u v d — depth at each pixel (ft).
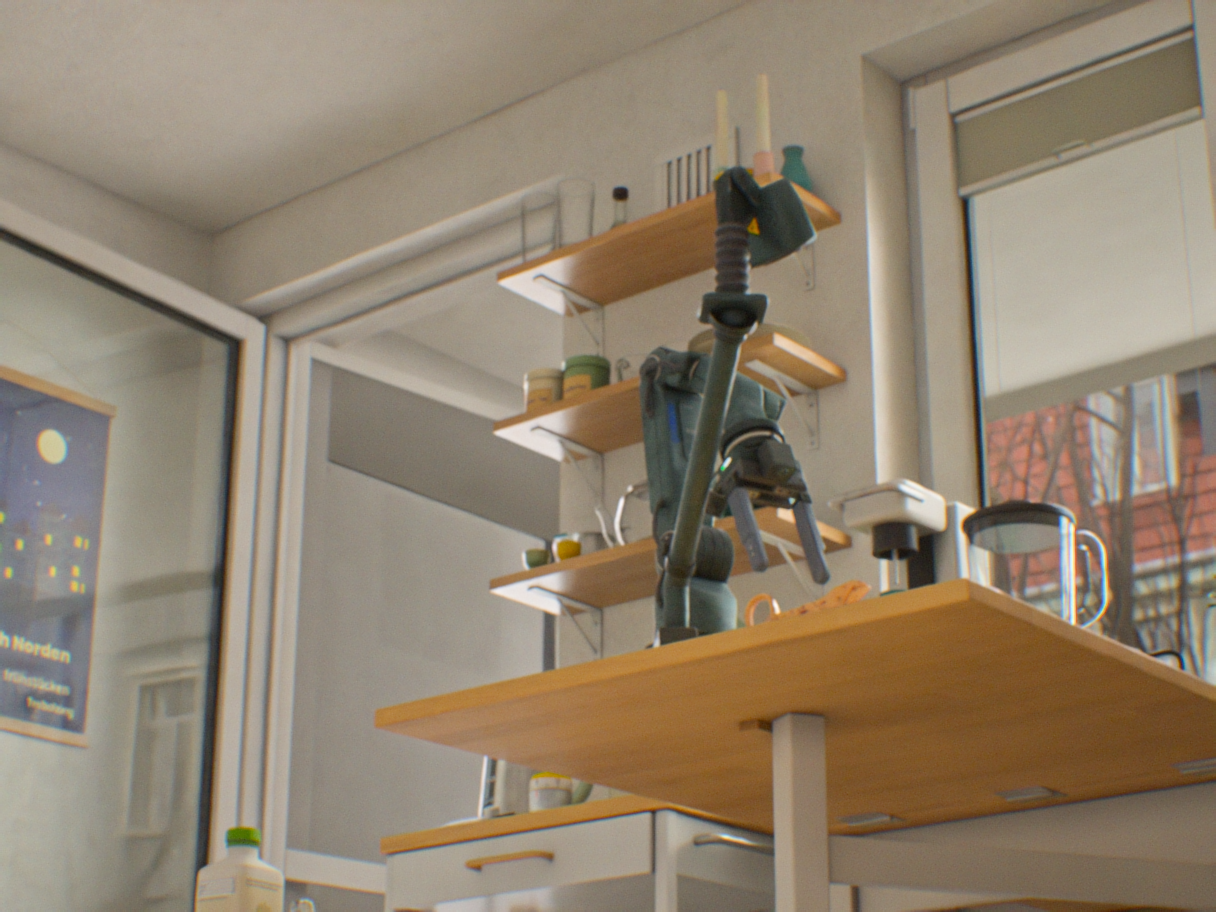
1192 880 7.697
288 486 15.663
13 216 13.910
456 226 14.682
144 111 14.555
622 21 13.511
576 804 10.571
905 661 6.720
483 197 14.414
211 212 15.903
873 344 12.041
